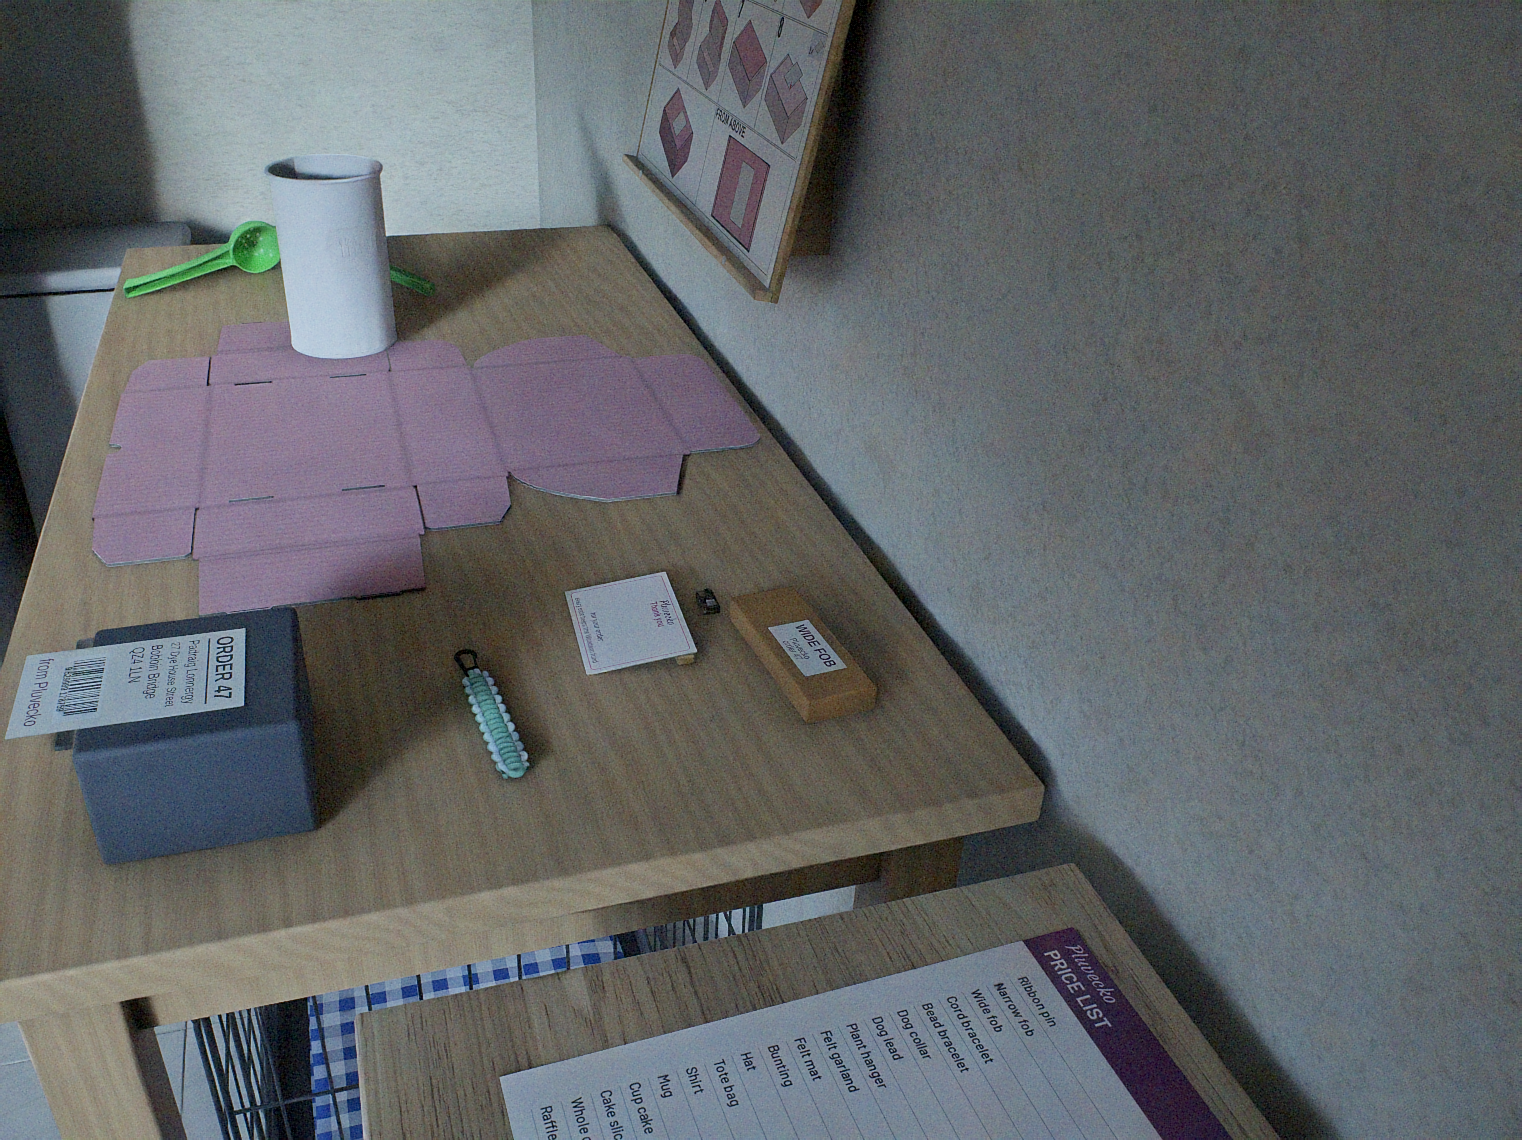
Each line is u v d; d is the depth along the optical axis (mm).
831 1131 557
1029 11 714
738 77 1056
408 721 790
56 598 889
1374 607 523
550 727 791
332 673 829
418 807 724
